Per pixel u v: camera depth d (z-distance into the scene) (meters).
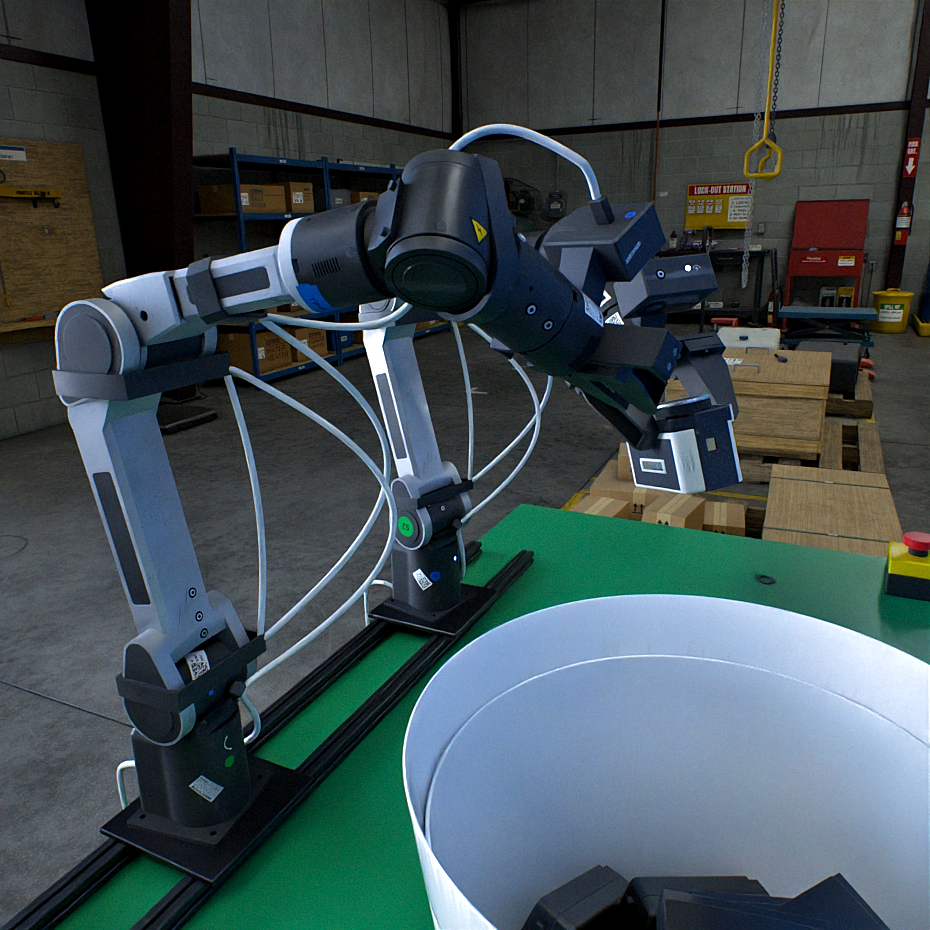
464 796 0.425
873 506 2.709
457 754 0.413
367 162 8.727
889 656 0.414
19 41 5.162
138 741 0.636
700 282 0.609
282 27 7.450
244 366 6.564
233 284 0.478
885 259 9.055
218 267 0.479
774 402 3.818
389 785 0.724
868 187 8.924
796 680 0.452
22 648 2.559
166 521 0.598
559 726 0.480
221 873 0.599
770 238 9.513
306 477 4.219
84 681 2.361
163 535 0.594
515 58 10.360
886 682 0.417
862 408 5.102
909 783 0.406
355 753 0.769
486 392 6.187
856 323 9.373
